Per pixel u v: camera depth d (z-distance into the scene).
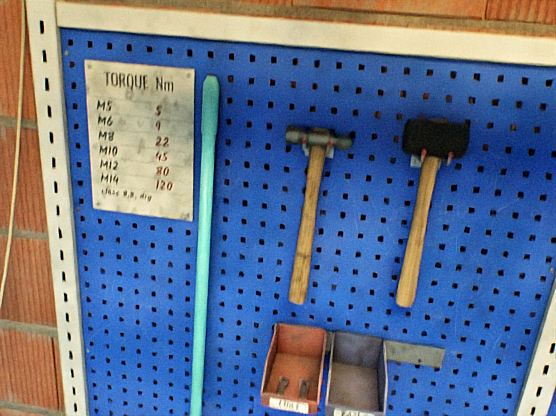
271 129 0.851
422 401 0.985
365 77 0.799
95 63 0.857
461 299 0.900
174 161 0.894
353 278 0.920
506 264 0.866
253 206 0.903
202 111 0.828
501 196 0.828
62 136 0.903
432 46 0.761
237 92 0.839
